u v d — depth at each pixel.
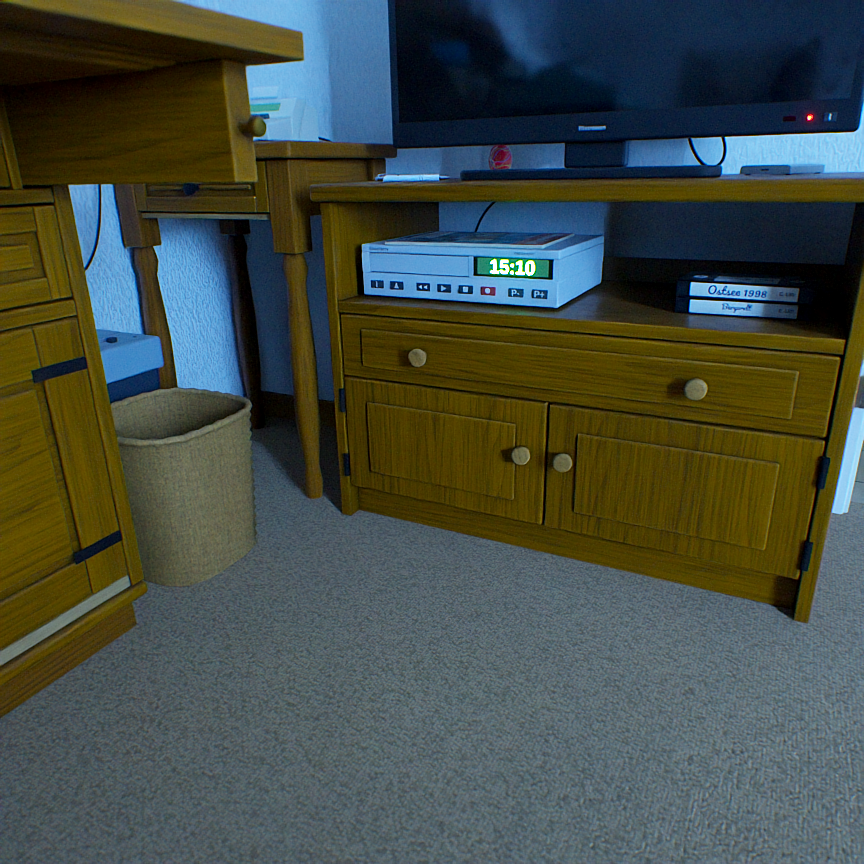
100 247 1.444
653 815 0.735
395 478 1.301
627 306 1.130
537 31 1.094
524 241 1.156
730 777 0.778
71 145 0.738
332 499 1.455
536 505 1.179
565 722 0.860
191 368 1.714
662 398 1.017
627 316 1.056
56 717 0.886
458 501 1.251
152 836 0.724
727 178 0.916
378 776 0.789
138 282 1.539
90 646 0.990
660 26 1.016
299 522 1.363
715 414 0.995
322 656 0.986
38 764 0.816
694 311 1.059
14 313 0.804
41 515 0.871
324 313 1.771
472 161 1.467
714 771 0.786
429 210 1.481
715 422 0.999
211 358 1.769
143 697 0.917
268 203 1.259
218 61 0.621
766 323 0.991
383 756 0.816
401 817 0.739
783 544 1.010
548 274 1.087
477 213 1.499
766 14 0.954
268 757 0.818
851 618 1.042
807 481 0.967
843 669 0.939
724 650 0.980
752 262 1.266
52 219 0.826
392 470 1.290
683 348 0.985
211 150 0.656
